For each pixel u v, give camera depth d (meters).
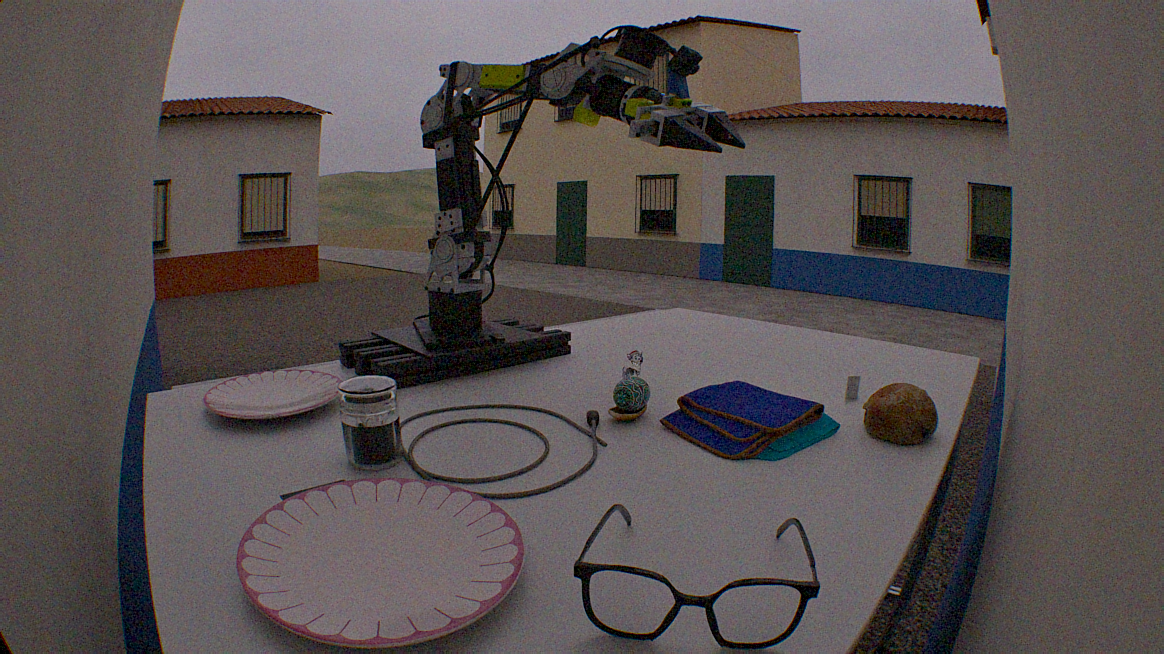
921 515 0.388
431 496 0.415
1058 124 0.331
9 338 0.226
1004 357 2.018
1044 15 0.268
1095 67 0.145
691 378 0.840
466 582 0.310
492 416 0.657
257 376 0.695
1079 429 0.199
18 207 0.245
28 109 0.224
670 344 1.078
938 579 1.353
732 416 0.581
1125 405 0.118
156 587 0.232
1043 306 0.517
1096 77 0.148
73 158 0.469
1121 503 0.094
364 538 0.355
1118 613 0.060
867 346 1.072
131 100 1.096
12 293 0.239
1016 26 0.602
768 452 0.544
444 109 0.806
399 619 0.263
